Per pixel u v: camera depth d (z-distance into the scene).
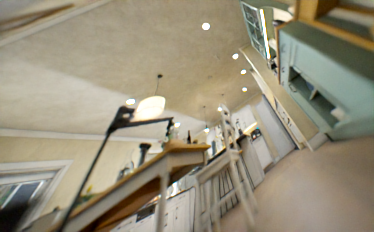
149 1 1.819
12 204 0.260
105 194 0.978
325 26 0.693
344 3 0.812
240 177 2.630
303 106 1.472
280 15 1.579
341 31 0.625
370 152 0.564
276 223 0.611
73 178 2.256
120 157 3.046
